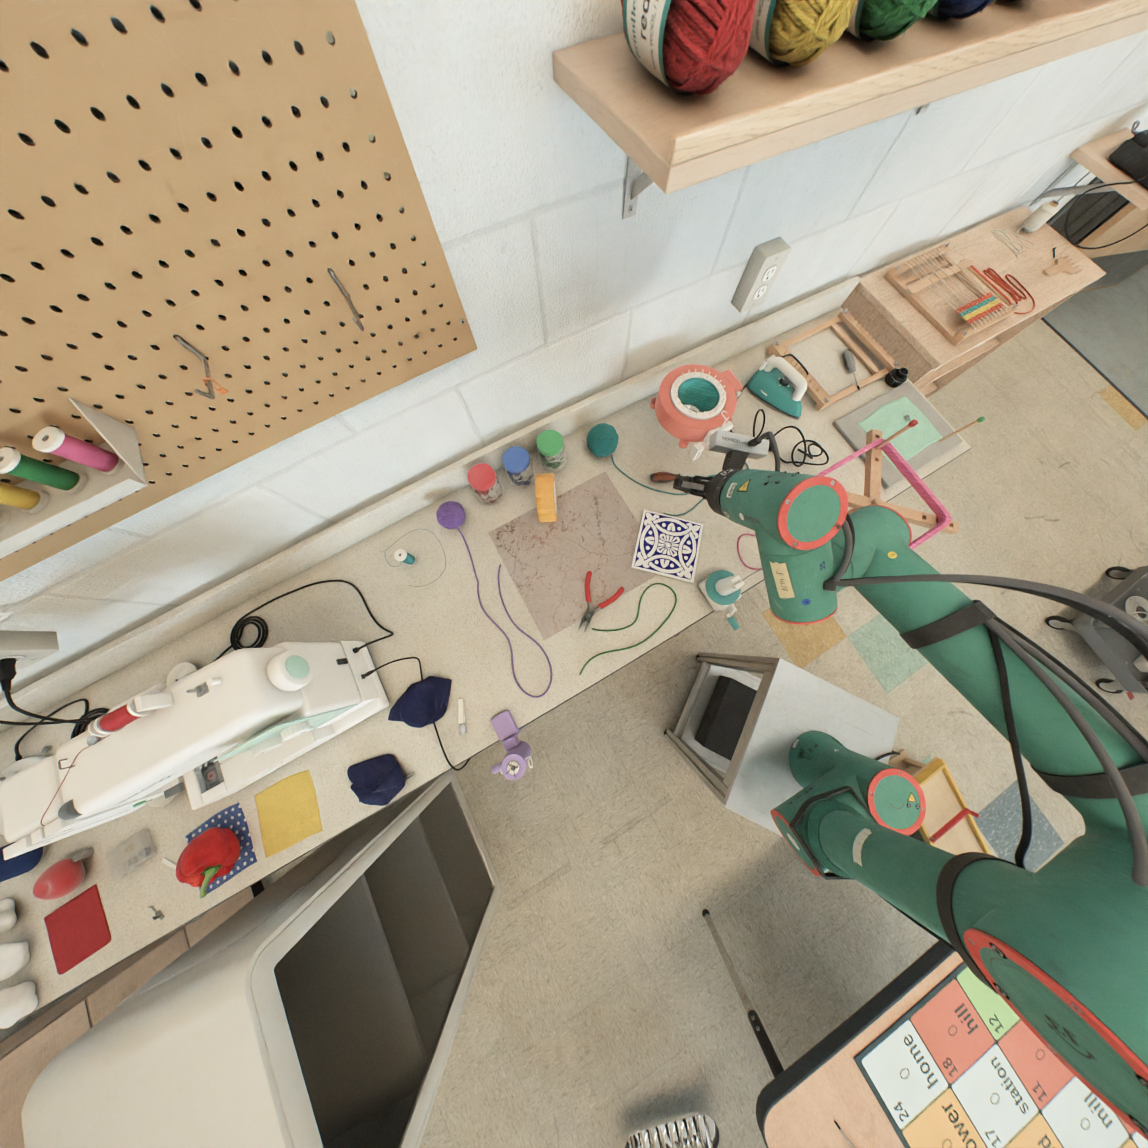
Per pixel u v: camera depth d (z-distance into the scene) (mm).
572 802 1289
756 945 1177
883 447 651
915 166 642
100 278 255
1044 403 1750
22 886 592
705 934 1185
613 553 756
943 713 1369
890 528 378
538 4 265
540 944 1176
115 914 584
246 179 253
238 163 244
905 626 360
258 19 199
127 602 593
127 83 195
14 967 545
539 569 746
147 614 643
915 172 657
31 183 206
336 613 722
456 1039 1106
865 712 793
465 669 697
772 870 1235
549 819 1275
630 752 1333
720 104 272
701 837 1262
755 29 267
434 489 740
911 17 269
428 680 679
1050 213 888
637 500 788
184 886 597
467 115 302
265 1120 420
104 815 421
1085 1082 217
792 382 785
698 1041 1108
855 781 593
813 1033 1113
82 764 390
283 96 229
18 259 227
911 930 1186
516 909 1202
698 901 1211
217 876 575
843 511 326
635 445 822
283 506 599
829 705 796
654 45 243
